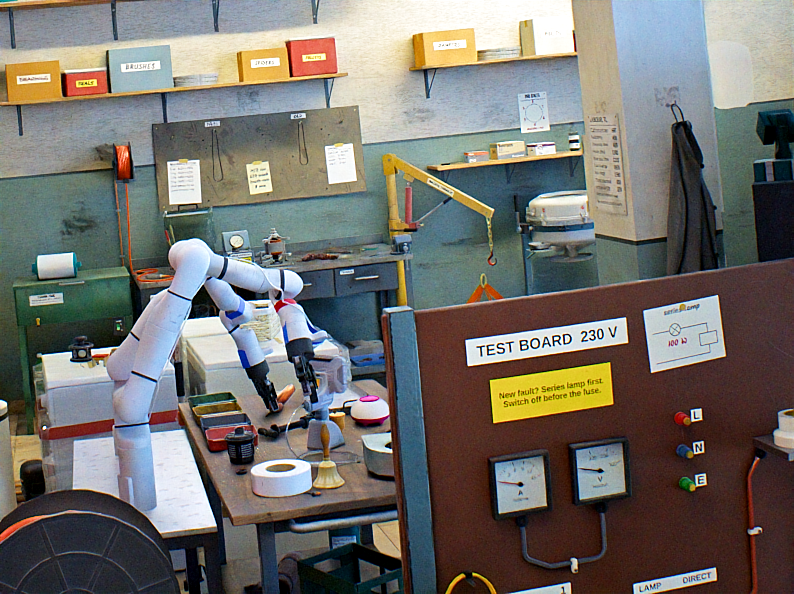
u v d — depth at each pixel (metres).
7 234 8.141
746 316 1.467
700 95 4.590
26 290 7.508
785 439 1.401
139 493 3.286
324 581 3.478
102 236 8.219
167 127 8.314
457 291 8.491
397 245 7.671
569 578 1.414
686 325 1.456
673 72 4.583
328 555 3.648
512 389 1.423
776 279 1.476
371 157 8.489
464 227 8.532
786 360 1.470
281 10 8.490
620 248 4.644
